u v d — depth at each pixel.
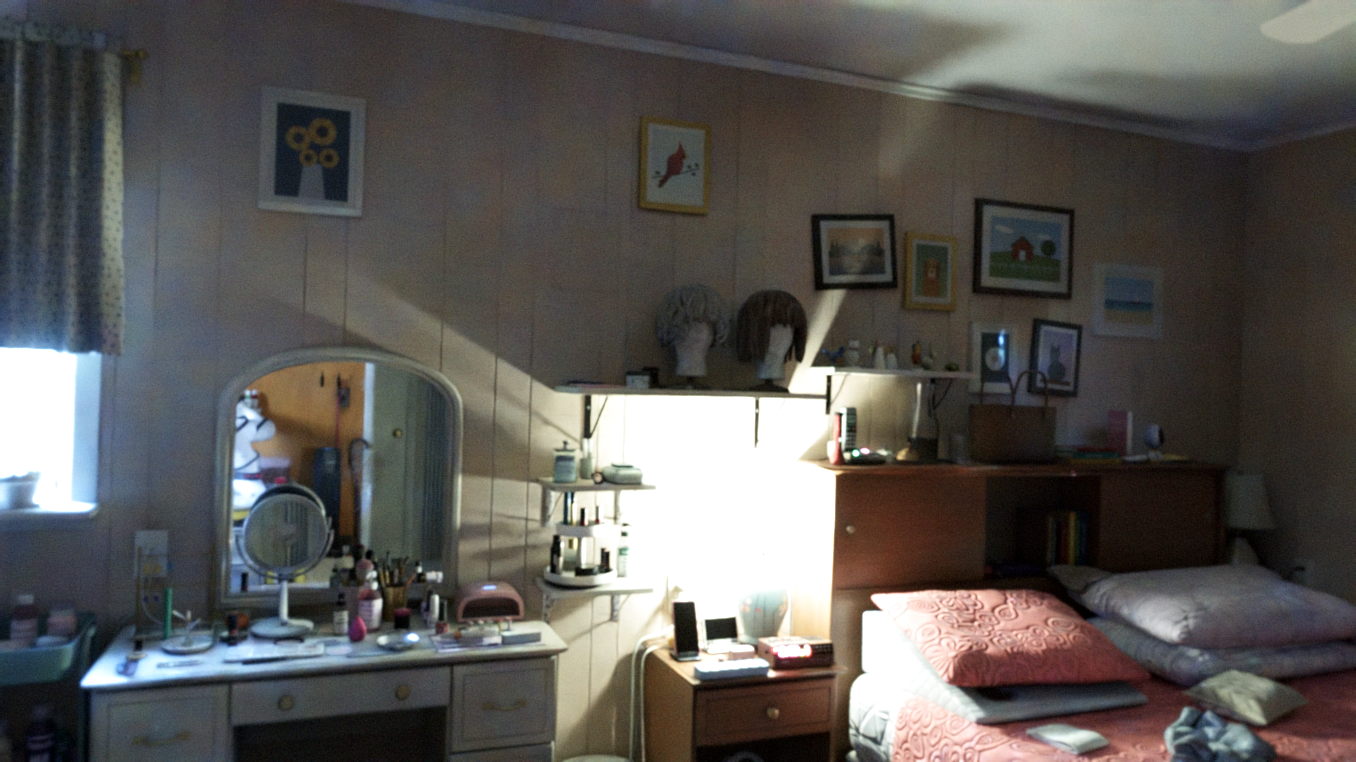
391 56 2.523
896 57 2.859
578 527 2.548
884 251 3.074
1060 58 2.823
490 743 2.204
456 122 2.588
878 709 2.573
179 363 2.346
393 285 2.531
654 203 2.777
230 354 2.388
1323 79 2.935
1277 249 3.581
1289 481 3.510
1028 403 3.321
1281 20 2.044
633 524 2.787
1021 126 3.297
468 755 2.186
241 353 2.397
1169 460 3.459
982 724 2.292
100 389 2.278
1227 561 3.478
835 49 2.807
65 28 2.250
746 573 2.762
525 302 2.663
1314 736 2.309
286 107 2.413
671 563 2.833
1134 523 3.220
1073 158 3.384
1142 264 3.509
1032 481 3.308
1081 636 2.532
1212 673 2.580
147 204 2.317
